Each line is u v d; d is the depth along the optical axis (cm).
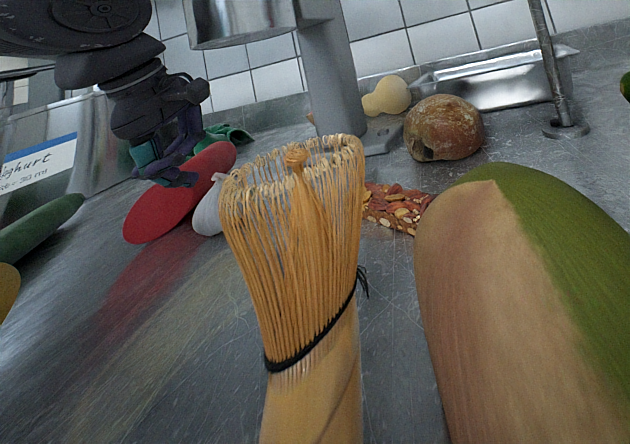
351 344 13.3
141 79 28.6
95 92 77.1
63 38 24.9
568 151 30.7
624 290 13.2
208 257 30.4
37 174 74.3
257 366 19.6
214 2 31.7
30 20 24.2
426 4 73.9
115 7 26.5
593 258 13.5
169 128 93.0
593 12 63.5
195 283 28.0
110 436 21.9
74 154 75.0
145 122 28.8
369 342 17.8
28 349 33.2
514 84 48.3
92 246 46.6
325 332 12.5
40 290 42.3
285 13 35.3
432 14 73.3
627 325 12.7
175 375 22.1
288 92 84.0
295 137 68.3
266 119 83.3
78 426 23.7
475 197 16.3
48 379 28.5
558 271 13.1
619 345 12.5
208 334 23.0
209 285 26.9
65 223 63.7
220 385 20.1
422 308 15.5
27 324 37.0
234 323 22.5
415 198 26.4
